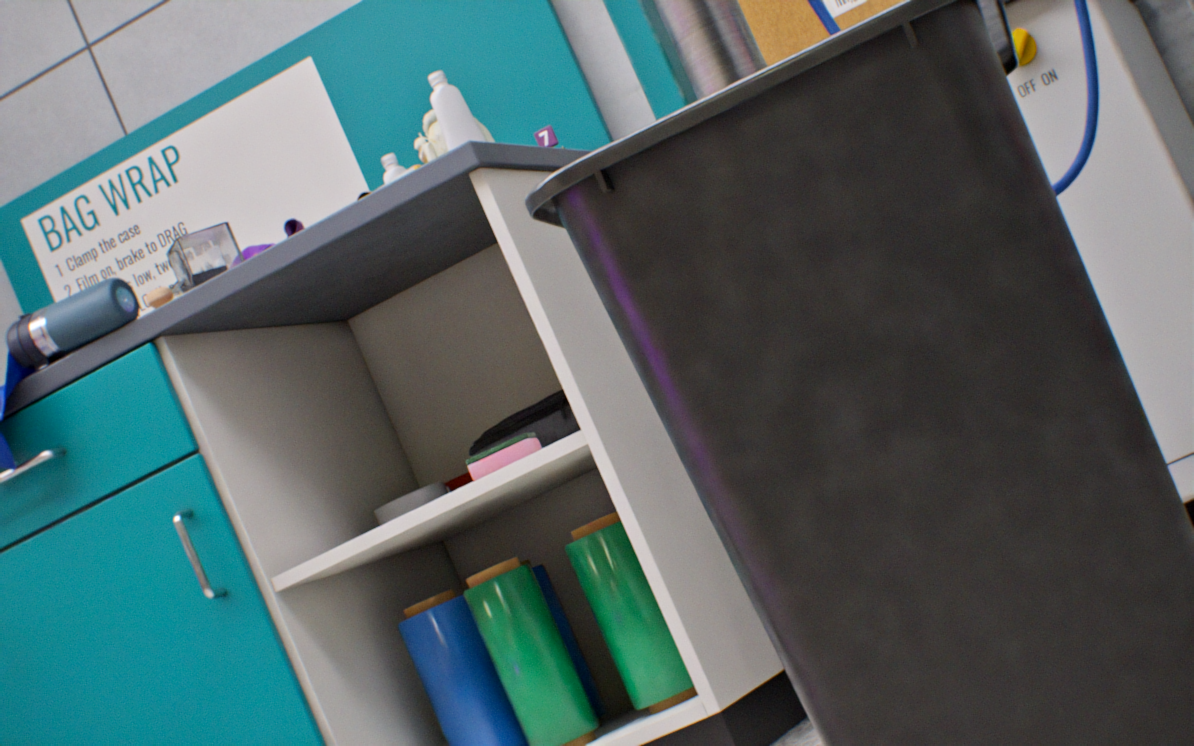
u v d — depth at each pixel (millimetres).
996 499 1291
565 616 3604
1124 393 1287
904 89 1295
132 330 3283
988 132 1290
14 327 3340
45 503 3348
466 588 3797
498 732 3368
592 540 3243
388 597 3553
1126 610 1279
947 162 1292
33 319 3326
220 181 3899
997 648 1293
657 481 3198
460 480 3607
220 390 3369
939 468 1297
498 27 3715
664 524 3151
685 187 1320
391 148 3790
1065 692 1287
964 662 1297
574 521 3726
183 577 3279
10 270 4047
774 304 1312
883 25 1280
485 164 3114
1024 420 1287
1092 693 1284
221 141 3894
